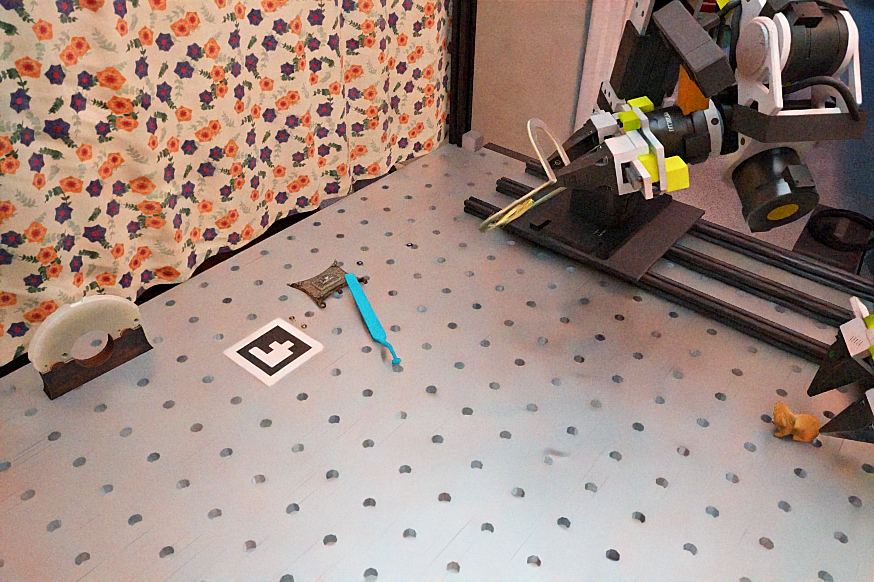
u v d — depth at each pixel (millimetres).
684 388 761
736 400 748
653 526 621
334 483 653
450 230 1012
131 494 639
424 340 817
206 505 631
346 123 1034
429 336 823
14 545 596
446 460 677
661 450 691
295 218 1967
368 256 955
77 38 693
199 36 788
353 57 1006
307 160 1000
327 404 733
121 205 809
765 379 774
